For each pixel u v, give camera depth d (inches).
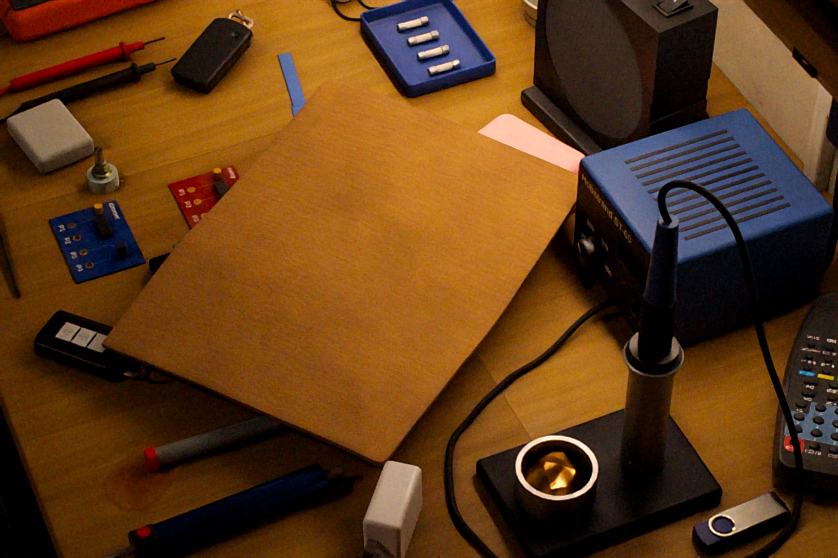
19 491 79.51
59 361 49.17
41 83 57.39
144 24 59.38
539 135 52.94
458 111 56.26
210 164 54.71
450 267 49.60
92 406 48.25
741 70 56.55
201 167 54.62
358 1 60.10
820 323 48.78
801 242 48.37
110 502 46.07
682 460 46.21
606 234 49.27
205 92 56.89
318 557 44.85
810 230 48.19
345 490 46.26
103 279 51.46
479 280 49.39
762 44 54.87
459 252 49.85
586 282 51.20
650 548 44.94
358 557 44.84
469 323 48.58
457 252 49.85
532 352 49.41
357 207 50.67
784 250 48.29
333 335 47.85
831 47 36.90
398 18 59.34
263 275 48.89
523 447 46.55
